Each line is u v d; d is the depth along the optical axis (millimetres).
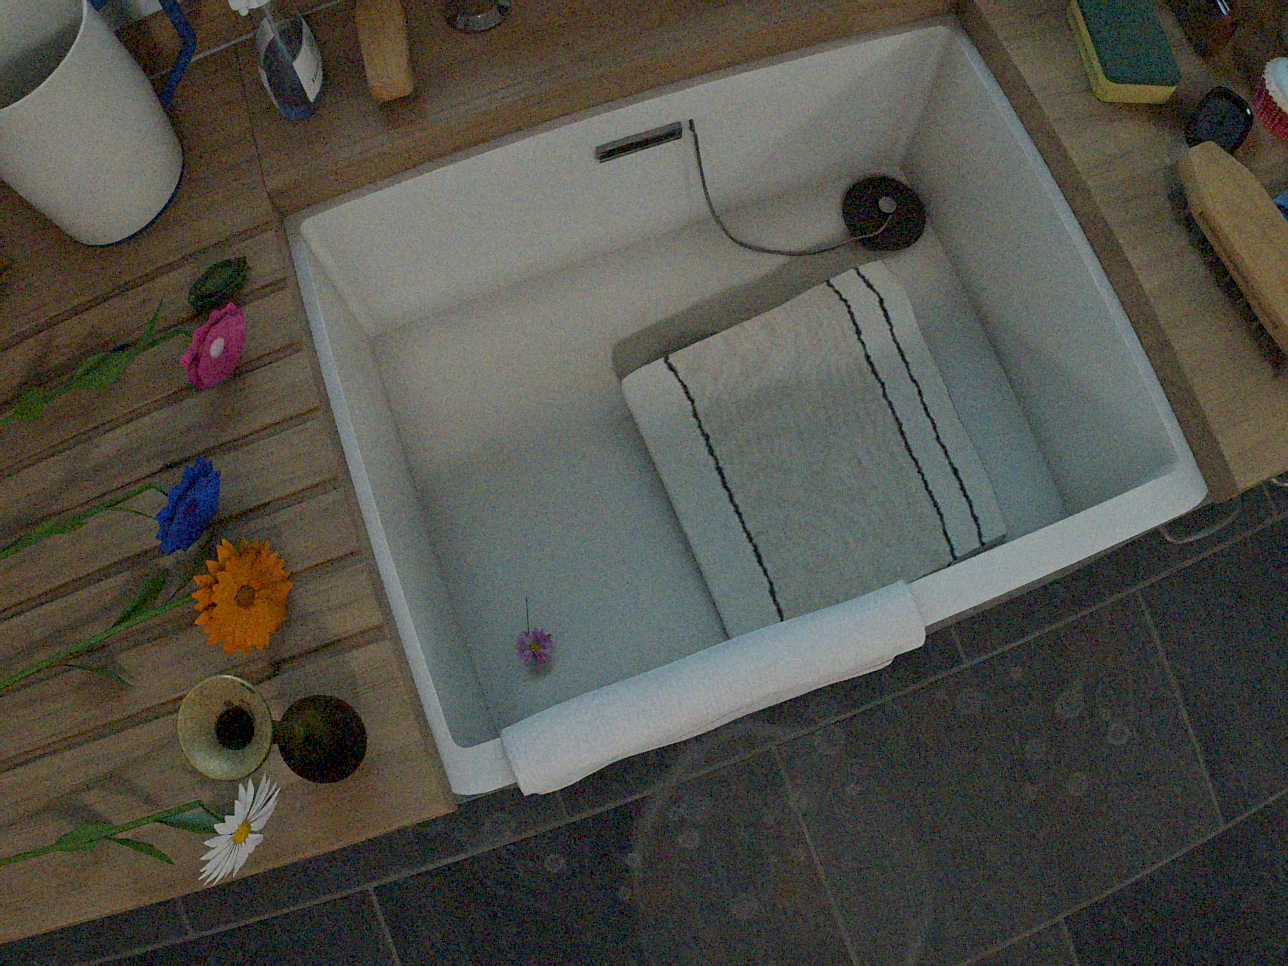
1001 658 1550
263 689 651
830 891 1471
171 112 759
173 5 634
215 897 1462
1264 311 674
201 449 690
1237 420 693
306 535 675
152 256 727
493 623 925
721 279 1002
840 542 919
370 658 656
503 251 938
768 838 1490
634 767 1515
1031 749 1516
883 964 1441
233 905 1460
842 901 1466
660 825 1495
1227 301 716
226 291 703
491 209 868
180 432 693
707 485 925
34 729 642
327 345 752
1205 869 1463
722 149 906
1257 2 792
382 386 959
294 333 710
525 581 934
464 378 979
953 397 974
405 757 641
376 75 720
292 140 748
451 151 785
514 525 946
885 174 1031
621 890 1472
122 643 661
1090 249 771
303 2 767
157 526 677
